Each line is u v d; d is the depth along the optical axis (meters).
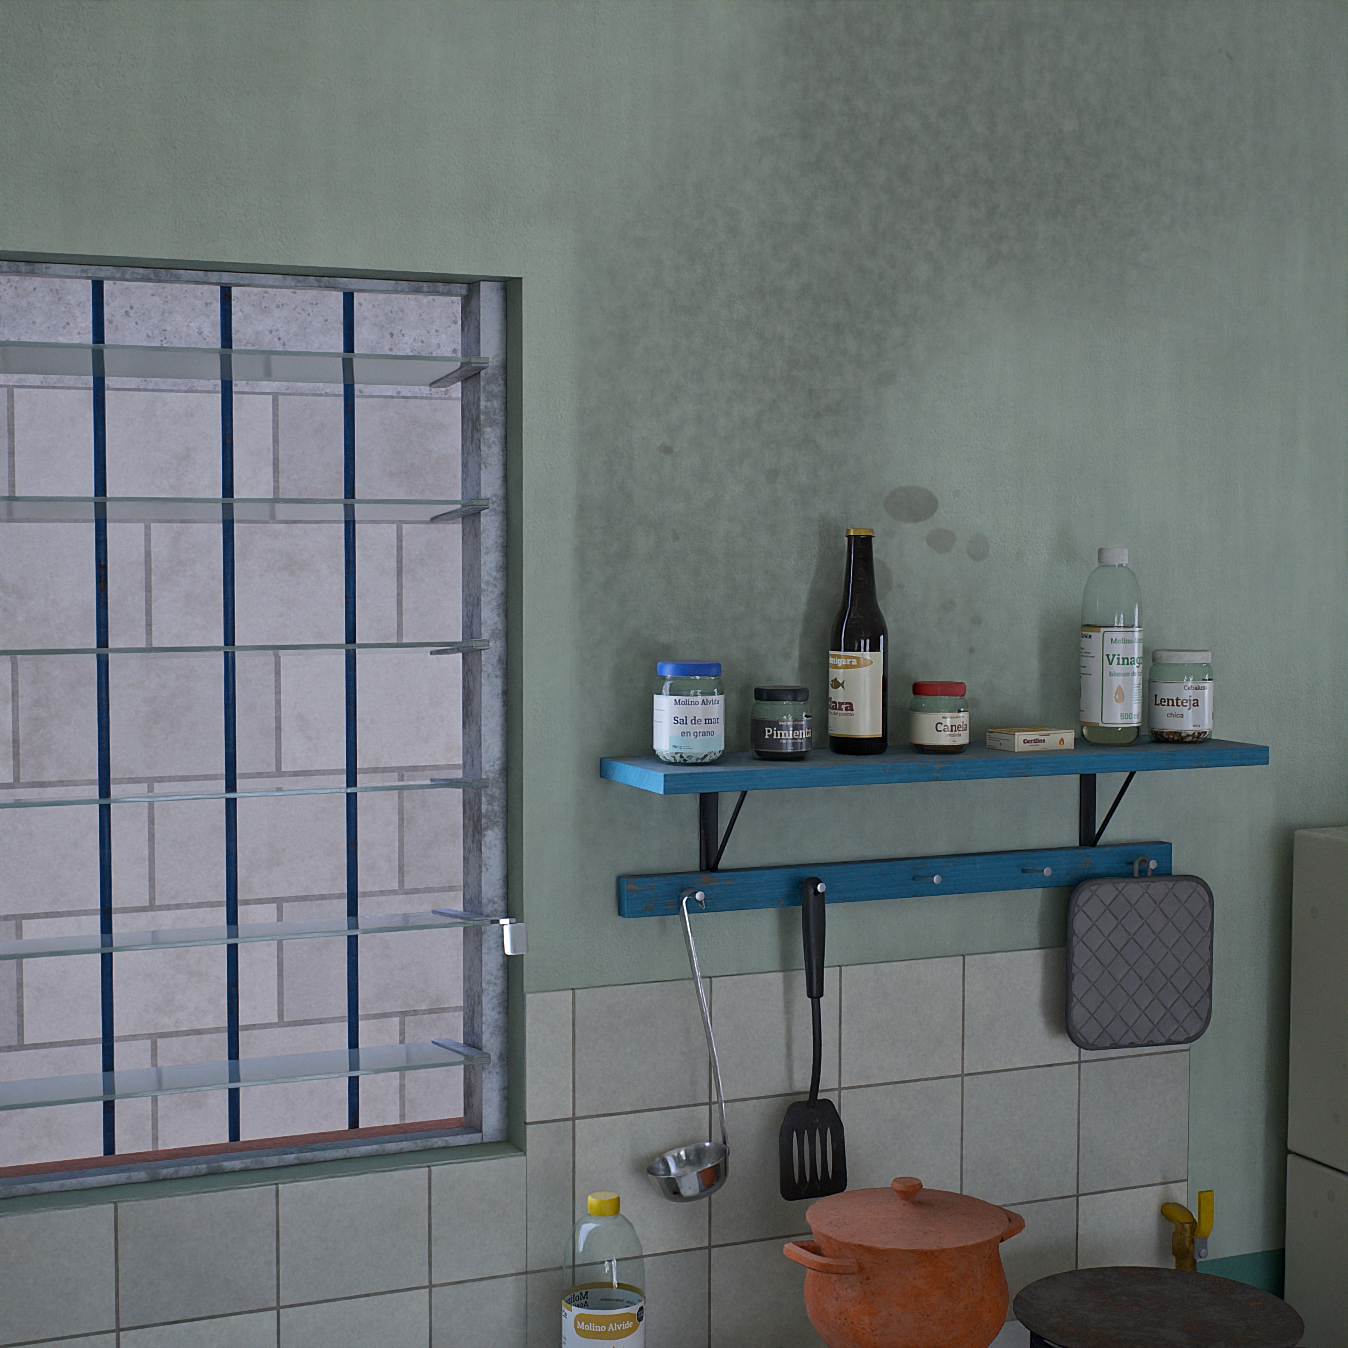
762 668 2.281
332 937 3.560
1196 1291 2.275
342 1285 2.129
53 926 3.382
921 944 2.377
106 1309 2.039
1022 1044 2.427
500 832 2.224
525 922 2.192
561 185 2.162
